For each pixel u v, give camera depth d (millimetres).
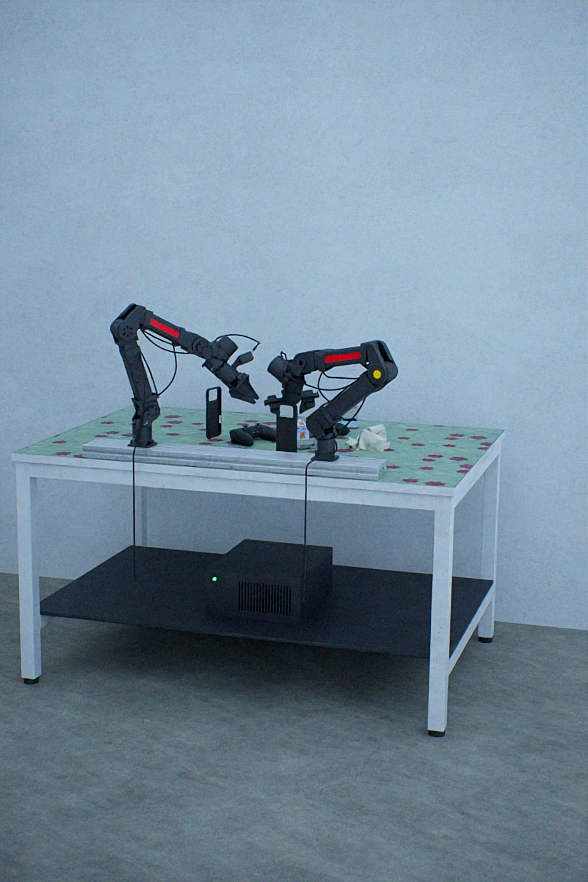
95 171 5356
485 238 5004
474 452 4508
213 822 3615
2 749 4045
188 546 5536
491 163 4950
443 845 3510
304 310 5233
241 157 5191
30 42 5332
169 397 5443
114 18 5226
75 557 5680
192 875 3345
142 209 5332
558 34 4811
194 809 3686
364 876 3351
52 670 4679
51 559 5711
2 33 5356
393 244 5097
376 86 5010
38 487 5668
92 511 5622
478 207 4991
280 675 4662
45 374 5568
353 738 4157
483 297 5044
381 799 3760
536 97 4868
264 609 4461
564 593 5161
